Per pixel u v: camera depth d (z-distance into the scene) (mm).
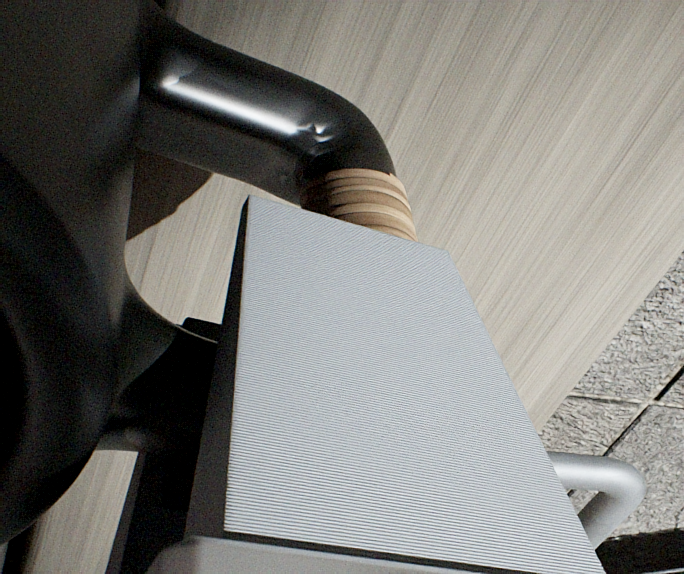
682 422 1160
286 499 70
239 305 89
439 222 193
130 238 183
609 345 1021
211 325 121
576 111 178
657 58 172
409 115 172
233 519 66
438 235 196
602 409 1110
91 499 246
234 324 88
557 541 80
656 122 183
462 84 169
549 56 168
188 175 174
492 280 209
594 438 1154
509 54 166
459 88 170
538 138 181
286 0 152
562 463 282
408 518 74
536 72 170
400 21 158
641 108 180
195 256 189
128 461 236
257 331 86
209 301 199
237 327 86
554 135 181
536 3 160
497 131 178
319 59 161
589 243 205
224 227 185
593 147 185
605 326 227
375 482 76
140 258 187
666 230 206
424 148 179
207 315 202
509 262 205
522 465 87
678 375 1091
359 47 160
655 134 185
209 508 71
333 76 164
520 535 78
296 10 153
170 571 56
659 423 1153
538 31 164
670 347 1041
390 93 168
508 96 173
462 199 190
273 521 68
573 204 196
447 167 183
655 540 1385
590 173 190
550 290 214
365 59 162
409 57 163
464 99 172
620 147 186
